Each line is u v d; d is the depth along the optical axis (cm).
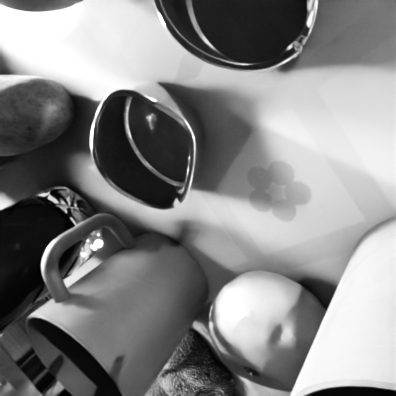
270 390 26.0
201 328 26.8
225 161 18.1
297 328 16.0
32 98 19.3
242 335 16.6
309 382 9.3
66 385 21.6
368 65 12.7
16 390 68.3
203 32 15.4
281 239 18.7
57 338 22.2
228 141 17.4
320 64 13.6
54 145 25.4
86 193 26.2
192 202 20.8
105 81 19.8
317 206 16.6
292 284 17.8
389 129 13.4
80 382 22.0
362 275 12.1
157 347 18.9
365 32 12.3
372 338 9.0
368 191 15.0
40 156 27.1
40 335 21.1
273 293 16.9
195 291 22.1
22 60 22.7
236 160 17.7
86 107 21.7
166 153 20.0
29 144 20.7
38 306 81.9
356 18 12.2
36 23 20.5
